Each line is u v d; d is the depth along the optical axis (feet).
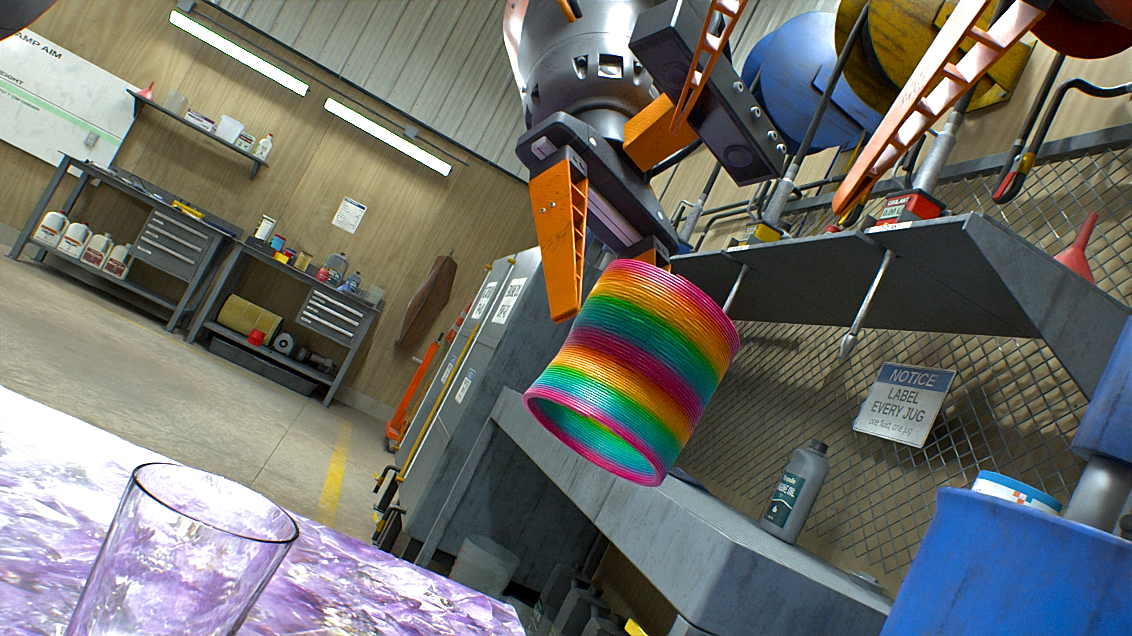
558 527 9.853
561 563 9.883
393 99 24.039
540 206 1.391
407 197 24.203
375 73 23.881
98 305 19.695
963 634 2.066
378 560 3.154
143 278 22.554
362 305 21.910
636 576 8.915
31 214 21.817
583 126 1.475
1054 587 1.904
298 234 23.498
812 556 5.616
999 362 5.500
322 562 2.825
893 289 5.311
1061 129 6.051
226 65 22.830
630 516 4.372
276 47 23.128
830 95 6.657
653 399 1.157
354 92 23.701
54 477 2.407
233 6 22.863
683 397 1.181
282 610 2.289
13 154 21.651
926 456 5.367
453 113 24.476
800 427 7.350
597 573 9.908
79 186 21.776
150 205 22.515
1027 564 1.990
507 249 25.005
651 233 1.613
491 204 24.823
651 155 1.564
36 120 21.632
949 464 5.472
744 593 3.374
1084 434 2.946
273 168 23.253
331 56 23.560
